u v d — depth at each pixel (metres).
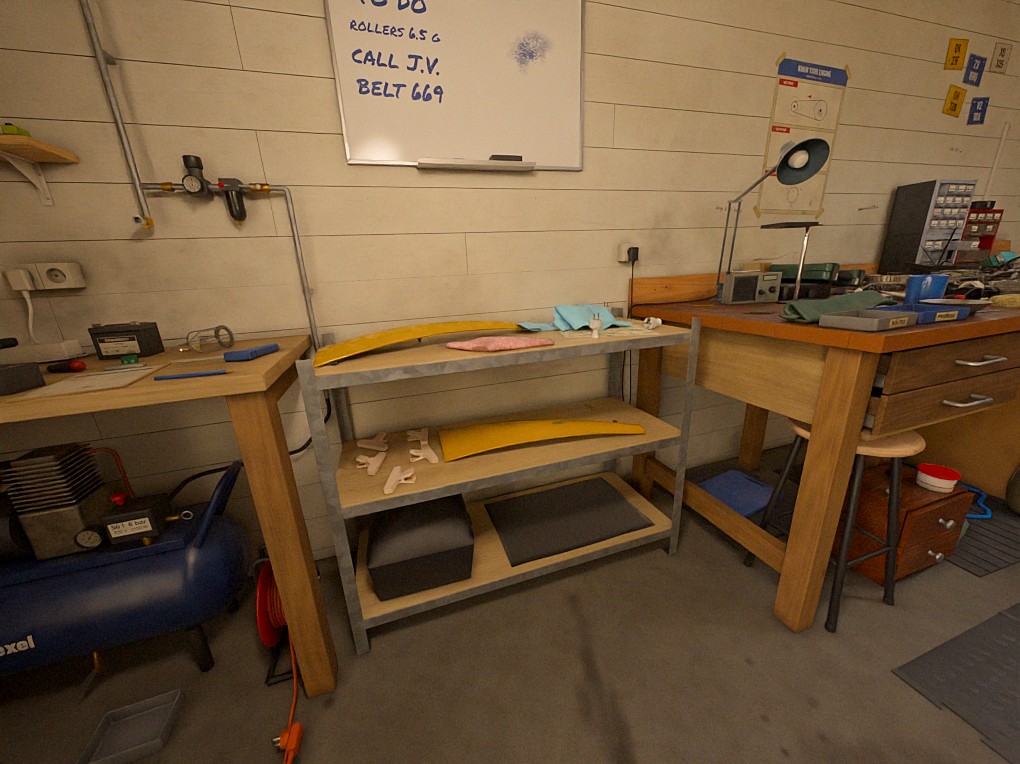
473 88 1.184
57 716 0.961
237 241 1.107
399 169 1.189
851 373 0.861
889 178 1.855
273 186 1.062
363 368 0.894
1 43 0.871
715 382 1.296
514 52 1.193
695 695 0.935
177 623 0.970
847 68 1.609
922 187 1.773
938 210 1.769
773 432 2.084
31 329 0.966
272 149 1.077
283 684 1.010
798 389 1.033
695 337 1.159
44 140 0.933
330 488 0.926
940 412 0.950
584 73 1.285
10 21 0.867
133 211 1.019
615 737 0.860
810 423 1.014
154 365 0.842
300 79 1.055
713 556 1.371
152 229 1.041
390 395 1.367
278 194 1.108
